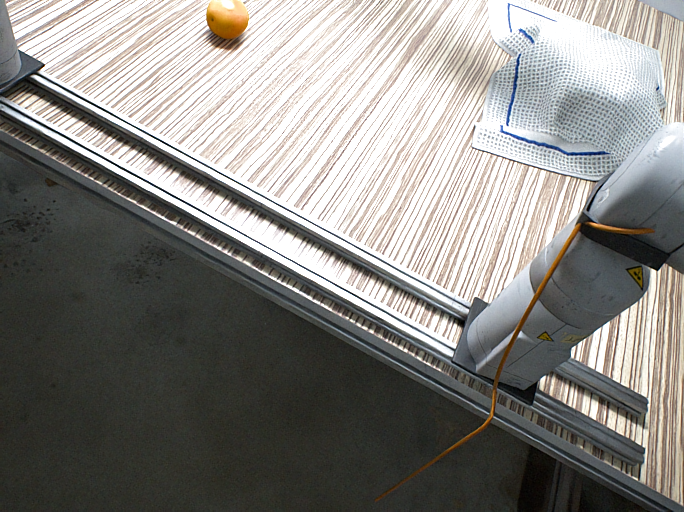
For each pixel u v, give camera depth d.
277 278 0.670
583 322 0.517
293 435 1.362
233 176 0.716
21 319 1.354
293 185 0.762
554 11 1.252
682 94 1.189
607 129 0.973
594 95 0.954
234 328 1.482
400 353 0.665
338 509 1.293
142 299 1.462
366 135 0.859
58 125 0.716
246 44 0.909
